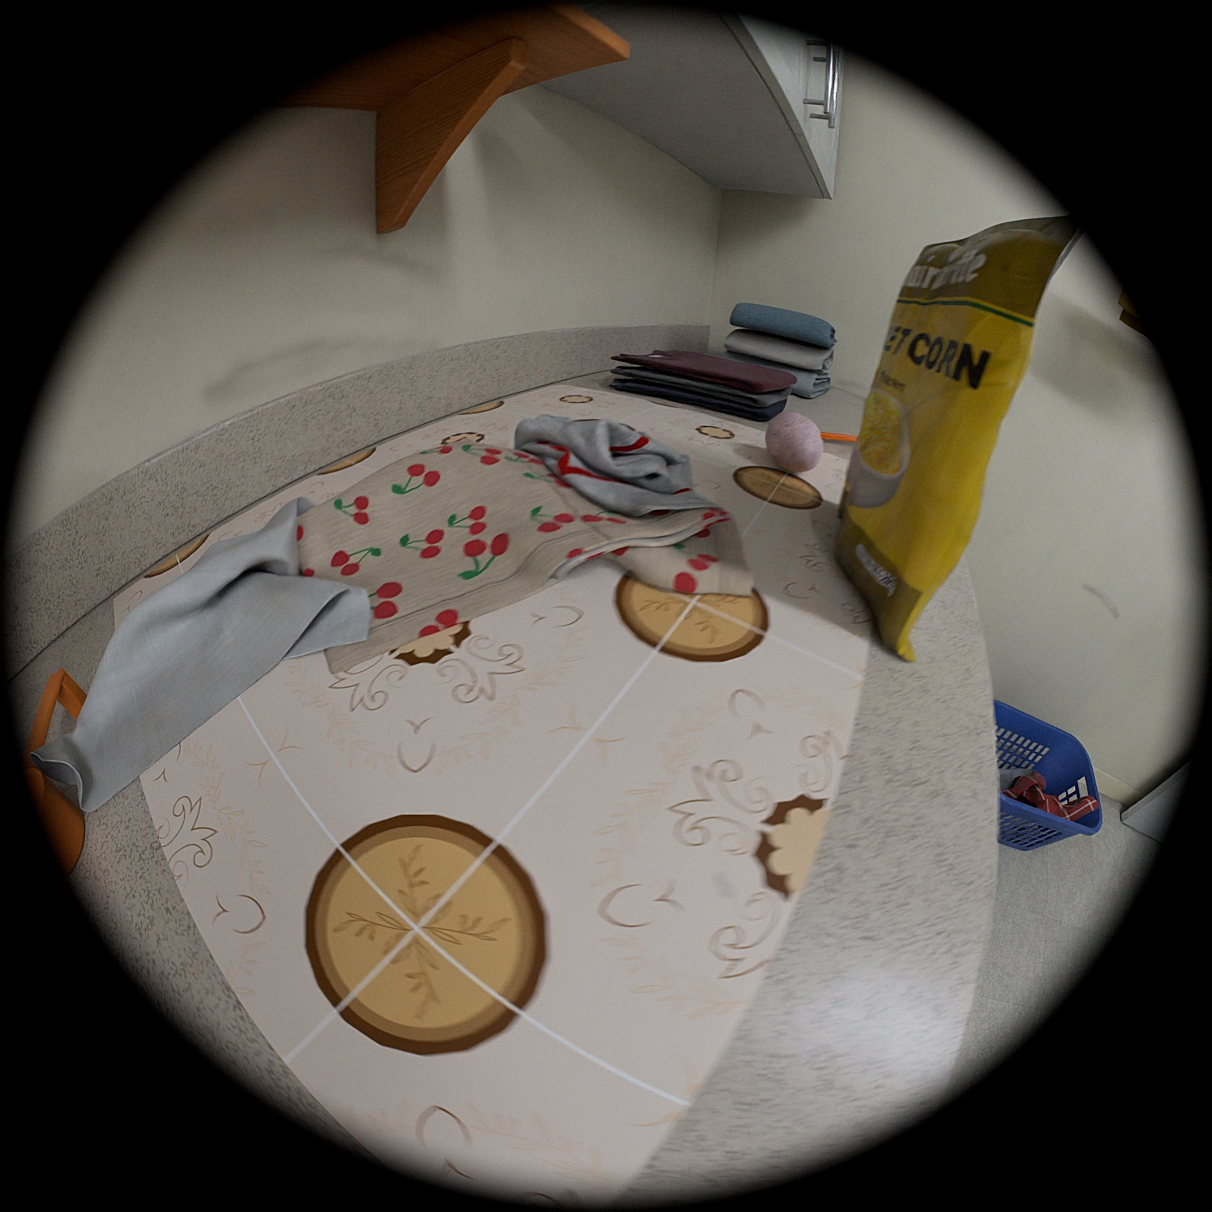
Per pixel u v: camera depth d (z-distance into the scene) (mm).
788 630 225
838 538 261
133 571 226
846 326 853
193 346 213
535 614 225
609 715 180
